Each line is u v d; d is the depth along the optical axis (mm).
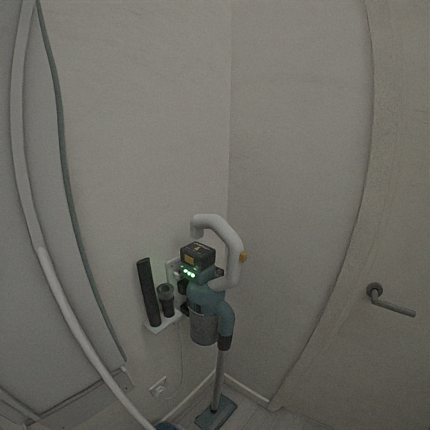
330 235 445
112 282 372
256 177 538
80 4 152
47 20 133
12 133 139
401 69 222
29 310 201
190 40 339
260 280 632
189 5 292
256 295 662
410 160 304
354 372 511
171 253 492
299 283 538
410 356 360
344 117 342
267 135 478
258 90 448
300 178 457
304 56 340
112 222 344
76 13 157
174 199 454
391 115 262
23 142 153
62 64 188
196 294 436
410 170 311
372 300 392
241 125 516
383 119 277
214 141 506
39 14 102
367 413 477
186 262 450
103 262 347
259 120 477
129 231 379
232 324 448
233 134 542
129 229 378
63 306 205
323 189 427
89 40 198
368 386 473
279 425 714
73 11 152
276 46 369
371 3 169
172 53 322
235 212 622
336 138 370
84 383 289
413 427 307
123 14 212
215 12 352
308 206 464
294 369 612
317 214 454
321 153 404
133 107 308
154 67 307
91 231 314
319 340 515
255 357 765
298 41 331
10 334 175
